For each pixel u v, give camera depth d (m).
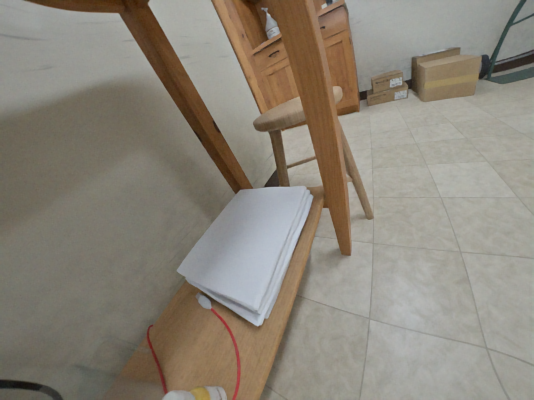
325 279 0.471
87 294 0.299
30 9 0.218
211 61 0.571
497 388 0.196
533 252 0.285
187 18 0.475
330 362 0.322
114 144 0.347
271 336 0.191
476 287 0.299
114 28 0.317
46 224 0.251
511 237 0.325
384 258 0.446
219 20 0.591
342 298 0.414
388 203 0.583
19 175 0.220
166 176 0.453
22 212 0.223
